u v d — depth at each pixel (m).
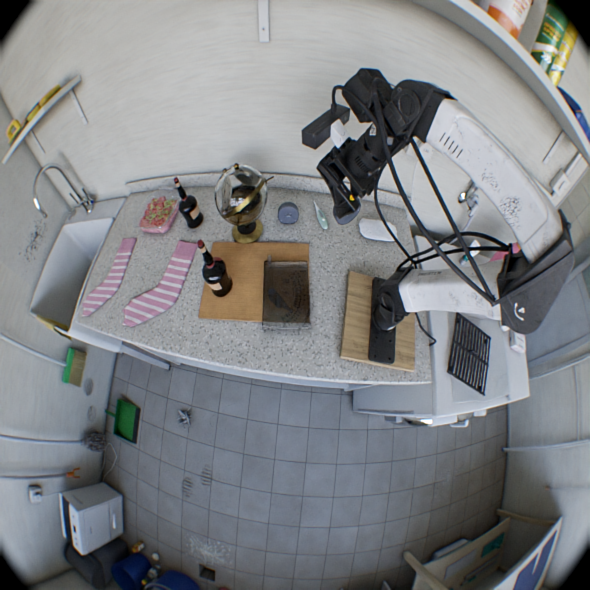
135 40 0.240
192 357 0.474
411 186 0.606
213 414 1.193
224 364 0.472
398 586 0.682
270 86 0.414
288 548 0.876
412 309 0.352
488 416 1.148
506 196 0.134
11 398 0.320
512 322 0.162
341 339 0.502
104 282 0.536
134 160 0.582
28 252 0.478
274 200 0.666
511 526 0.566
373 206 0.675
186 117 0.476
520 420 0.954
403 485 1.024
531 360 0.938
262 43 0.318
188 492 0.982
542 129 0.222
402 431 1.167
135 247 0.593
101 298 0.515
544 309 0.116
